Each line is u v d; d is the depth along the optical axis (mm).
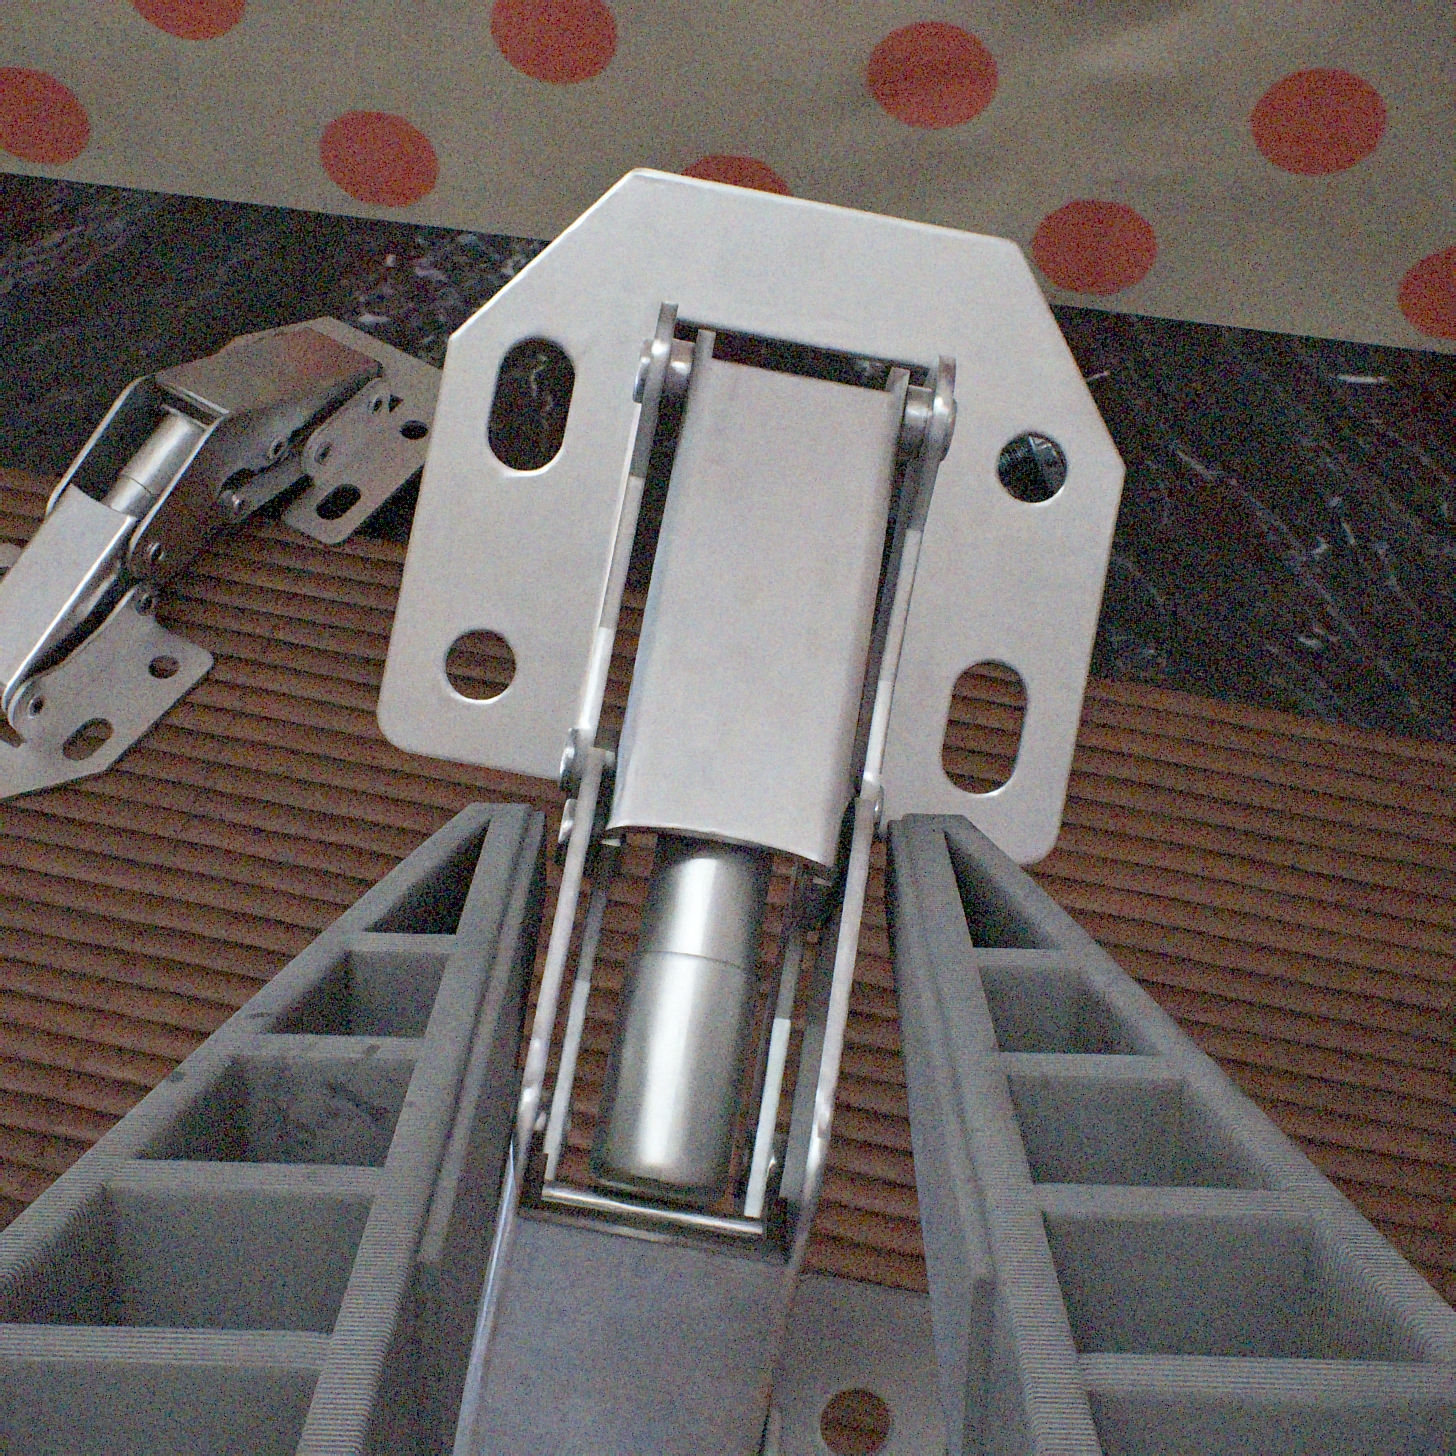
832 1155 390
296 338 480
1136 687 450
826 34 478
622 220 188
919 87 484
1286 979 413
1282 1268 121
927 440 177
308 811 428
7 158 531
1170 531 480
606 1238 157
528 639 186
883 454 177
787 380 178
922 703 187
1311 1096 399
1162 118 481
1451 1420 104
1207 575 474
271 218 528
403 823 427
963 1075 135
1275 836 431
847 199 507
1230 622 466
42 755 431
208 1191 120
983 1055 137
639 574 469
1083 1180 138
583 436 187
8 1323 107
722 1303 158
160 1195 121
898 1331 185
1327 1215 120
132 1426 106
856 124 493
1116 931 418
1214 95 475
